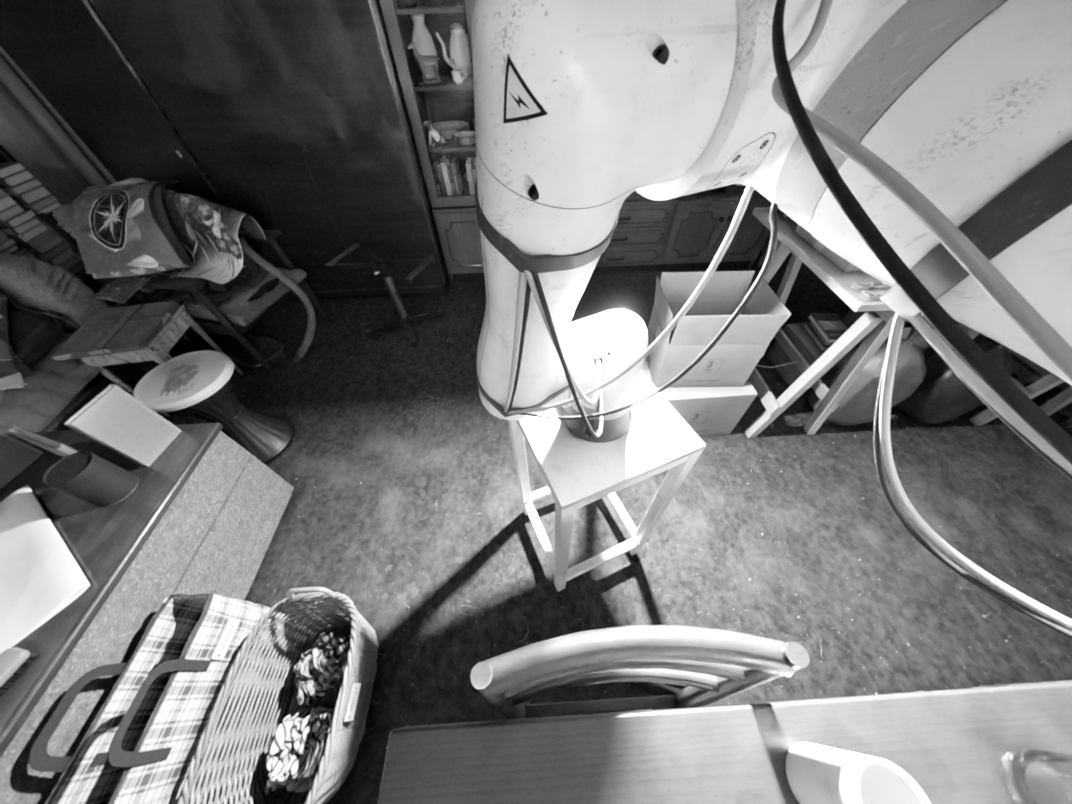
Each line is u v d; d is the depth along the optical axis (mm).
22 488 957
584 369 542
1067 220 141
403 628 1152
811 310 2227
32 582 806
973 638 1106
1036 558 1255
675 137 187
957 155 156
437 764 412
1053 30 139
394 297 2021
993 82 146
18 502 929
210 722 822
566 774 404
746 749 415
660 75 162
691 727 428
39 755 673
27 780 681
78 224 1442
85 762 733
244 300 1714
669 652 385
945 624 1132
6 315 1318
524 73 150
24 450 1007
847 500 1408
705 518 1371
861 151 133
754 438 1608
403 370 1941
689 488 1454
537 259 233
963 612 1152
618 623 1150
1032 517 1350
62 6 1349
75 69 1486
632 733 426
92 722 781
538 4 138
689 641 388
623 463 689
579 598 1200
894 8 166
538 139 170
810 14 168
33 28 1394
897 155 171
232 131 1682
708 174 212
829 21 174
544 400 514
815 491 1435
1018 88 143
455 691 1046
